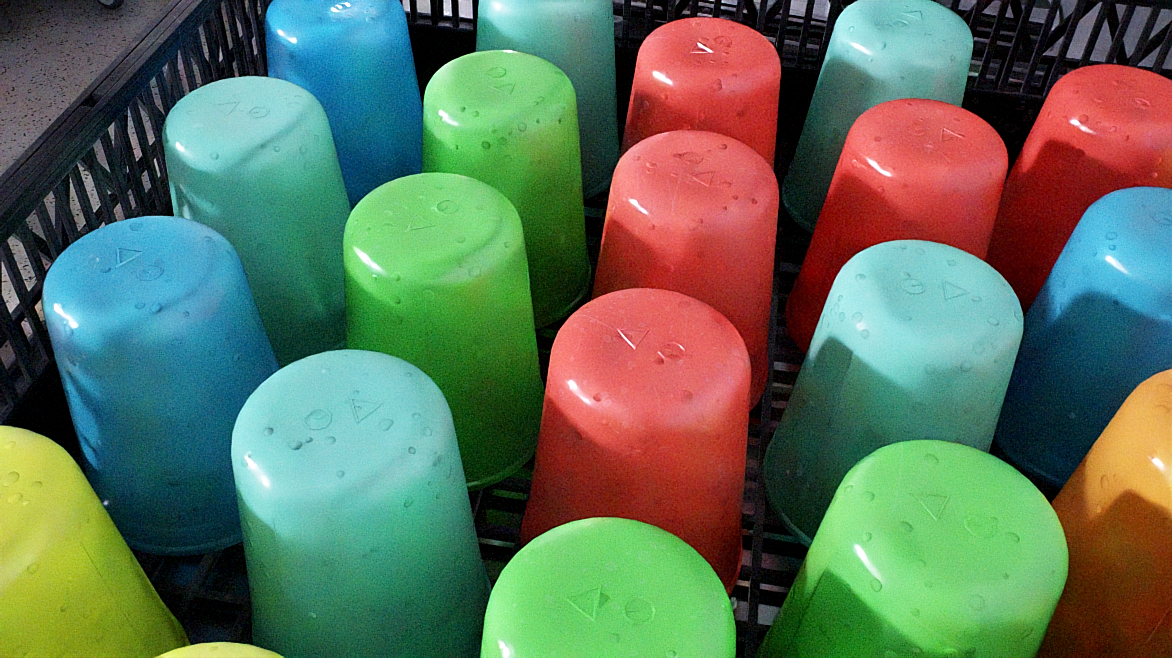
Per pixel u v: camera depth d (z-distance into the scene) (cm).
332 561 26.7
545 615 23.3
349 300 33.9
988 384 30.9
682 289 35.5
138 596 28.4
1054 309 36.2
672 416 27.9
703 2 65.6
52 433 36.1
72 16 247.4
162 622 30.0
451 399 34.5
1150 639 29.7
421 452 26.6
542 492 32.0
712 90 40.1
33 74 228.8
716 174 35.5
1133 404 29.1
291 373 28.2
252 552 28.1
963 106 50.8
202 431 32.2
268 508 26.1
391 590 27.8
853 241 38.7
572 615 23.4
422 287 31.7
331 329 40.9
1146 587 28.9
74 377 30.9
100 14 248.5
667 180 35.0
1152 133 38.5
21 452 25.9
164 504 33.4
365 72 42.5
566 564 24.2
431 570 28.4
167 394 30.9
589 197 49.4
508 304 33.6
